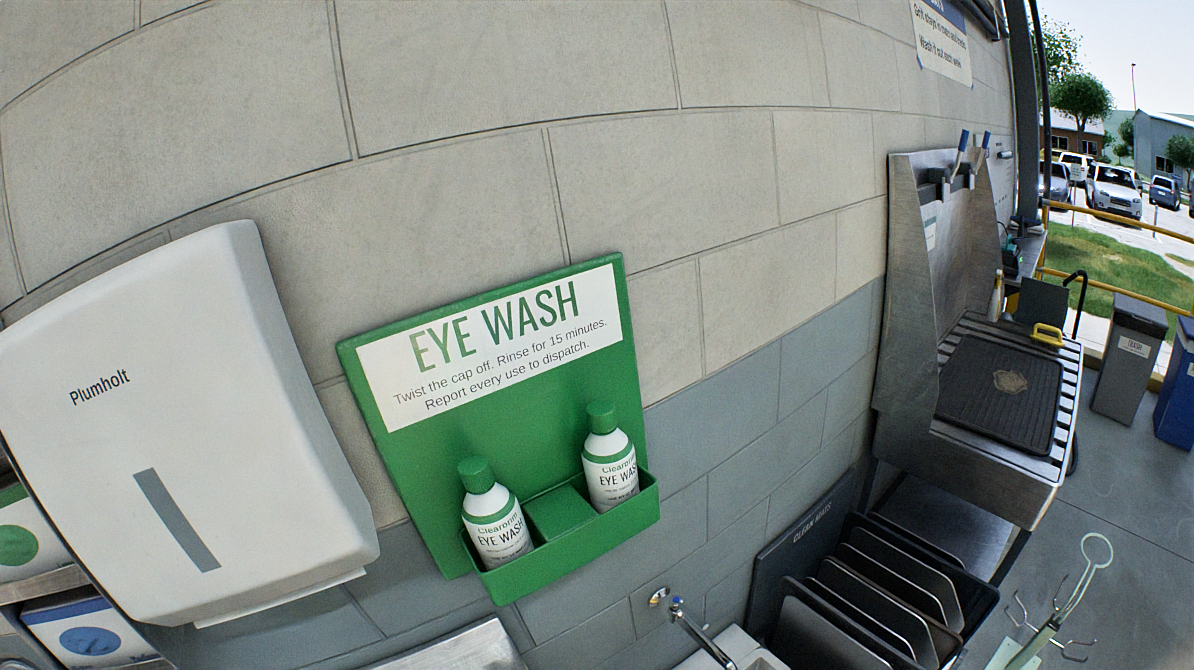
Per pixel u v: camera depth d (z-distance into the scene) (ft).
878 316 3.300
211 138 0.956
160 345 0.707
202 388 0.780
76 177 0.713
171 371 0.731
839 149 2.459
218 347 0.787
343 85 1.125
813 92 2.209
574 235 1.671
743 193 2.081
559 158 1.559
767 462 2.856
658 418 2.155
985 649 2.764
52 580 0.585
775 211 2.241
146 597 0.722
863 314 3.117
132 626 0.786
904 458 3.414
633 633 2.654
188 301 0.730
